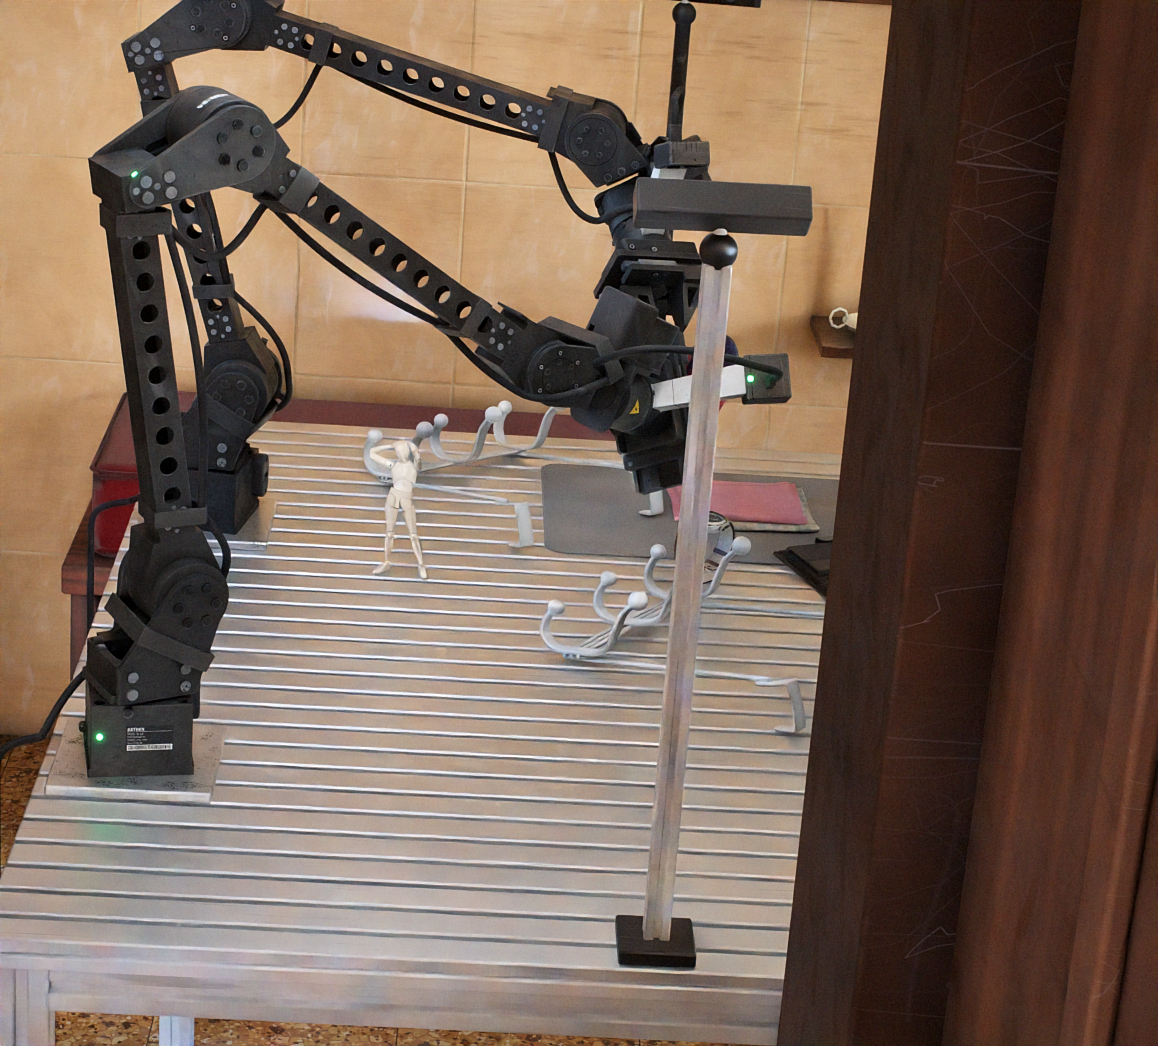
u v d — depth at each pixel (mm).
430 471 3132
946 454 644
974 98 615
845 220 4195
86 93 4111
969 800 676
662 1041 3718
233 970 2077
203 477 2271
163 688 2305
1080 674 569
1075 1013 530
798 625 2768
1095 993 519
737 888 2225
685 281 2686
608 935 2136
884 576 684
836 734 752
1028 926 605
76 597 3927
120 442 3975
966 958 673
